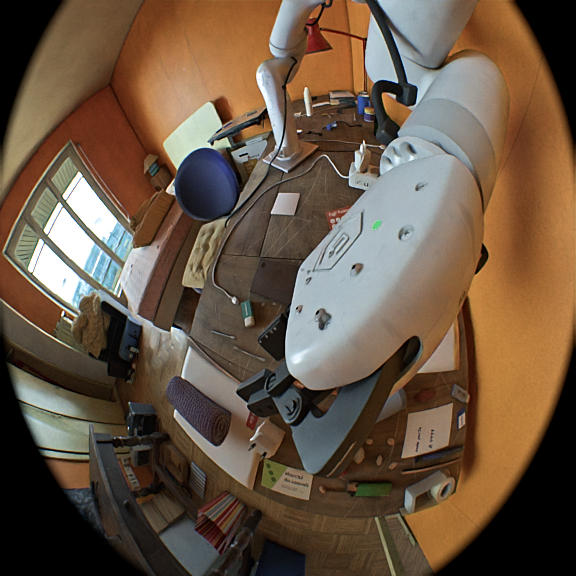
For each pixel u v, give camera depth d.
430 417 0.093
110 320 0.890
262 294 0.290
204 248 0.777
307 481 0.105
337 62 0.889
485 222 0.107
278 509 0.281
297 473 0.116
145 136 1.544
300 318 0.057
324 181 0.425
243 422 0.177
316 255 0.100
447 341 0.137
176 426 0.624
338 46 0.775
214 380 0.225
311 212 0.375
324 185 0.415
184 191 0.754
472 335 0.117
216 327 0.285
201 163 0.673
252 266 0.341
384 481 0.068
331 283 0.054
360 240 0.054
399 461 0.078
